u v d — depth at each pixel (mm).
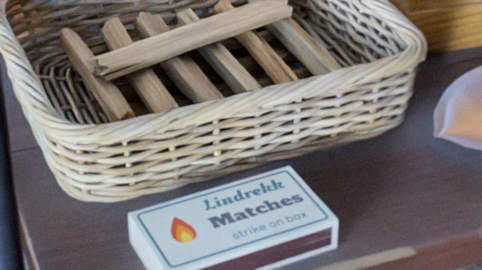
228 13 912
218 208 742
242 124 791
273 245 714
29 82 801
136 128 752
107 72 846
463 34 958
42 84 933
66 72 949
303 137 839
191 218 734
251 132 796
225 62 875
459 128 814
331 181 804
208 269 699
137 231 730
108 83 852
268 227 723
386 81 824
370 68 809
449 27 951
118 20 942
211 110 769
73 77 925
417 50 829
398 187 796
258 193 755
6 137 370
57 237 757
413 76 840
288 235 716
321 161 826
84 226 767
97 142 752
